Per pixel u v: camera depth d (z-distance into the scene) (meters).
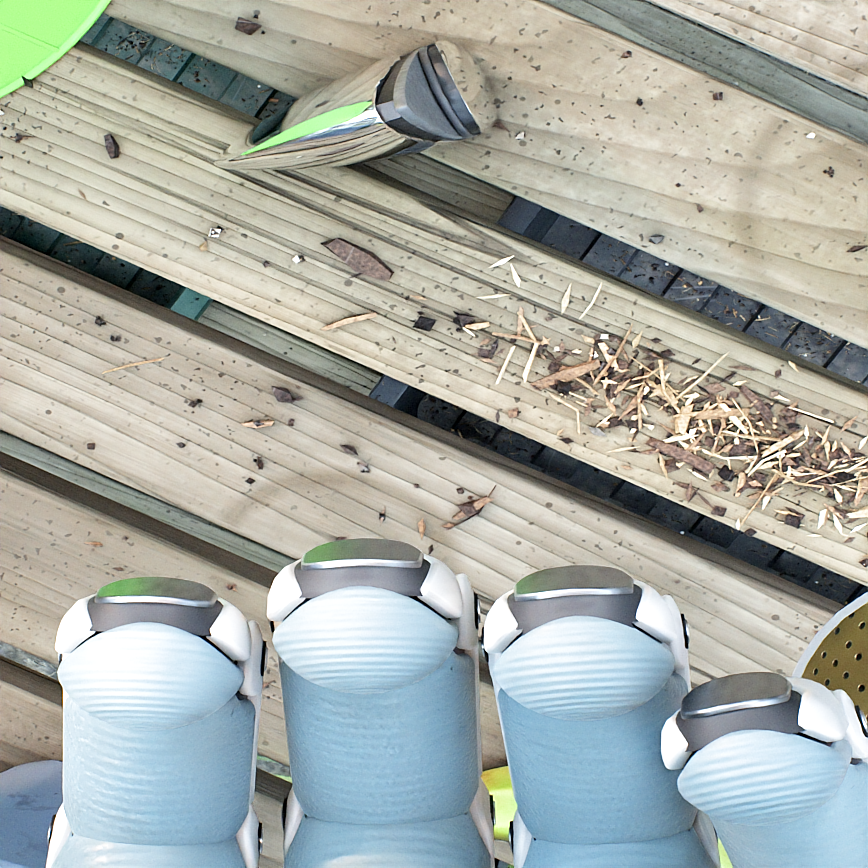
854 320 0.495
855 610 0.348
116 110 0.501
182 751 0.182
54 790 0.520
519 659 0.159
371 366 0.511
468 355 0.507
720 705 0.154
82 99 0.501
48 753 0.548
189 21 0.493
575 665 0.158
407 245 0.502
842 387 0.500
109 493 1.059
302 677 0.184
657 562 0.516
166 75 0.996
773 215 0.490
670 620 0.162
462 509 0.515
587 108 0.488
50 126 0.504
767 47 0.481
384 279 0.503
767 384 0.501
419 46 0.489
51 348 0.518
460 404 0.511
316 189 0.501
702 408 0.504
